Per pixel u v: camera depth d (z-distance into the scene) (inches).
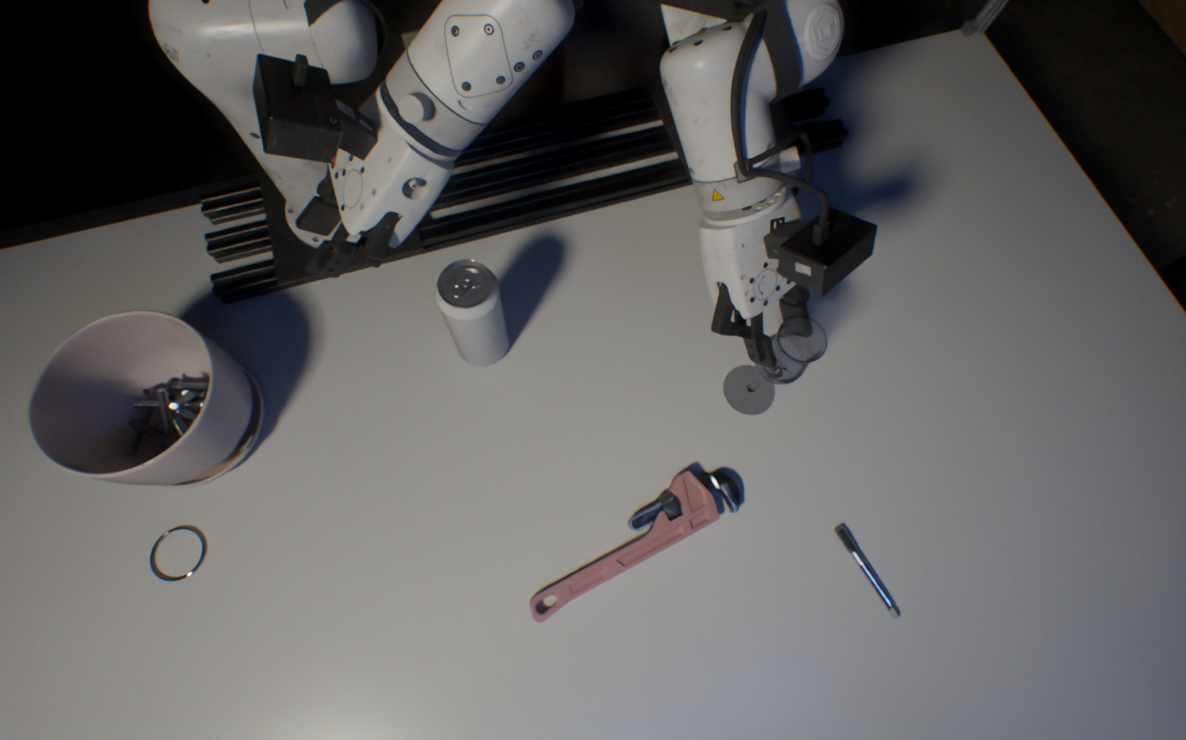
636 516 26.28
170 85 71.97
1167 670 26.00
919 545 27.30
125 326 24.15
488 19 15.12
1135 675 25.86
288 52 19.43
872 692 25.09
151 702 23.63
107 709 23.47
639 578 26.18
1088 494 28.54
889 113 36.09
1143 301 32.43
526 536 26.54
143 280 29.82
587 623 25.44
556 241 31.82
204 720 23.51
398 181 17.72
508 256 31.36
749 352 23.87
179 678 23.96
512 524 26.69
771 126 19.07
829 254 18.28
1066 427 29.66
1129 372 30.90
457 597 25.53
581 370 29.38
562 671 24.76
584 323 30.26
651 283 31.25
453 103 16.54
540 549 26.38
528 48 15.75
